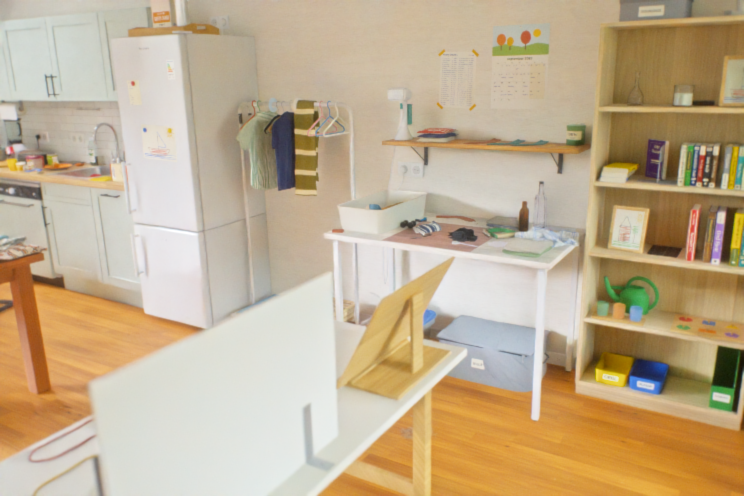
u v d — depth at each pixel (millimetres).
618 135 3167
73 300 4852
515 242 2982
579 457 2771
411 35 3621
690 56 2925
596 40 3125
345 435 1585
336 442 1556
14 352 3957
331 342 1509
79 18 4530
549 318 3597
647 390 3131
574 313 3440
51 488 1406
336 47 3893
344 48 3865
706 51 2888
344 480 2651
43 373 3430
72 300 4853
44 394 3425
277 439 1374
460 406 3210
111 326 4333
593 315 3183
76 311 4624
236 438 1259
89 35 4530
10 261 3153
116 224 4497
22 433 3055
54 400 3359
